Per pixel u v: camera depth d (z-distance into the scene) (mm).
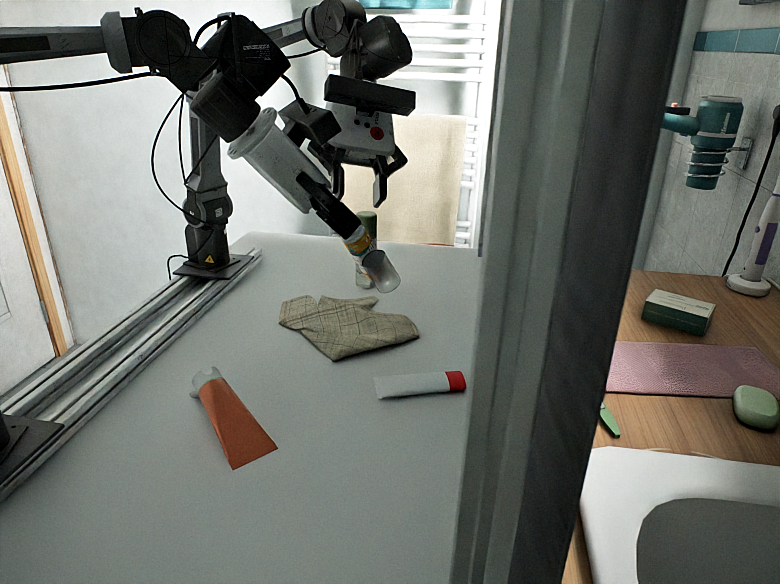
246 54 544
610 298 213
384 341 897
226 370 845
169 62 518
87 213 2099
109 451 674
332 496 614
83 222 2120
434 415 751
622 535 461
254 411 753
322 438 704
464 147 1645
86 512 585
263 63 551
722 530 512
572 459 252
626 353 760
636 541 461
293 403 771
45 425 661
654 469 534
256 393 791
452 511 597
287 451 680
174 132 1896
